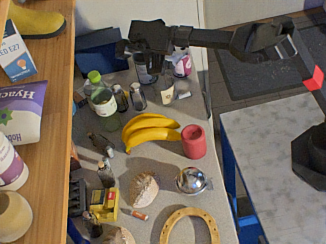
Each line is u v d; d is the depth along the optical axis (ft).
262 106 4.143
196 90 4.494
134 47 3.460
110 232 3.539
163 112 4.374
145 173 3.848
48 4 3.801
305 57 2.917
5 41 2.938
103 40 4.624
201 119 4.226
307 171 3.579
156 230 3.543
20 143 2.634
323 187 3.465
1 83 3.211
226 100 8.247
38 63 3.293
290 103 4.109
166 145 4.092
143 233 3.546
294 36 2.824
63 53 3.322
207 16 9.361
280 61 8.642
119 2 4.587
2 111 2.693
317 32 8.992
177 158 3.972
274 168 3.681
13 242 2.331
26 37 3.486
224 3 9.155
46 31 3.415
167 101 4.356
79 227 3.686
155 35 3.191
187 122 4.232
